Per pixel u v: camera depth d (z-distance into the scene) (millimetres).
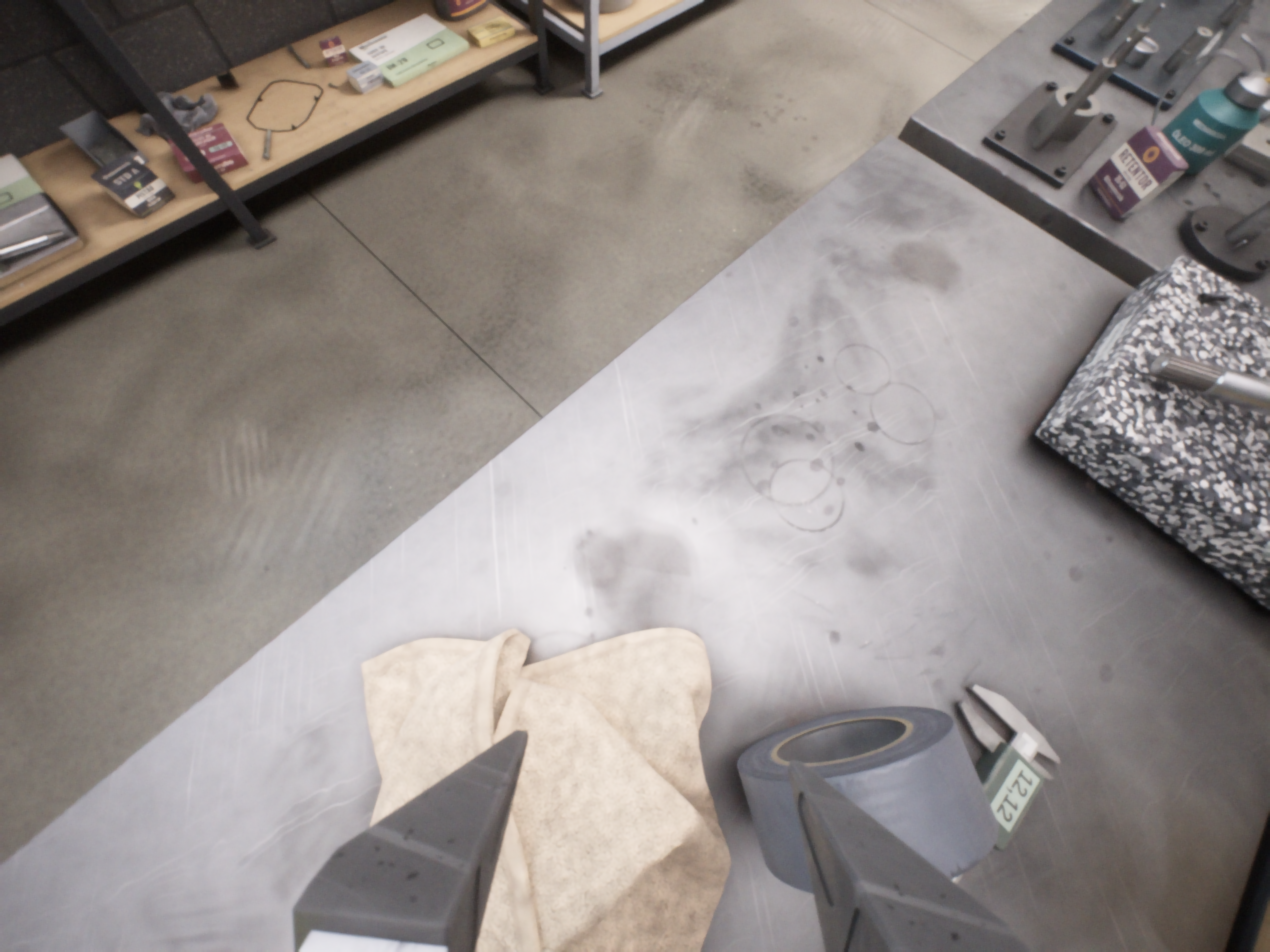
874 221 543
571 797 281
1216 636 390
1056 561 405
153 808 301
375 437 1354
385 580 363
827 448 431
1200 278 461
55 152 1409
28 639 1108
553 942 253
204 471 1285
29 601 1138
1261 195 612
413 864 89
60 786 1010
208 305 1478
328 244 1598
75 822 296
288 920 286
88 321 1429
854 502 413
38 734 1041
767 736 341
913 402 455
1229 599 403
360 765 318
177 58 1508
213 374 1392
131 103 1501
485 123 1871
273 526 1243
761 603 376
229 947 280
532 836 273
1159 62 696
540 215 1710
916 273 517
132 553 1195
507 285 1584
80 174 1384
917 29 2339
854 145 1974
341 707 330
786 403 445
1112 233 564
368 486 1300
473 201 1713
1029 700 362
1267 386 370
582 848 268
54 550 1184
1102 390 402
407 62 1637
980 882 317
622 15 1882
